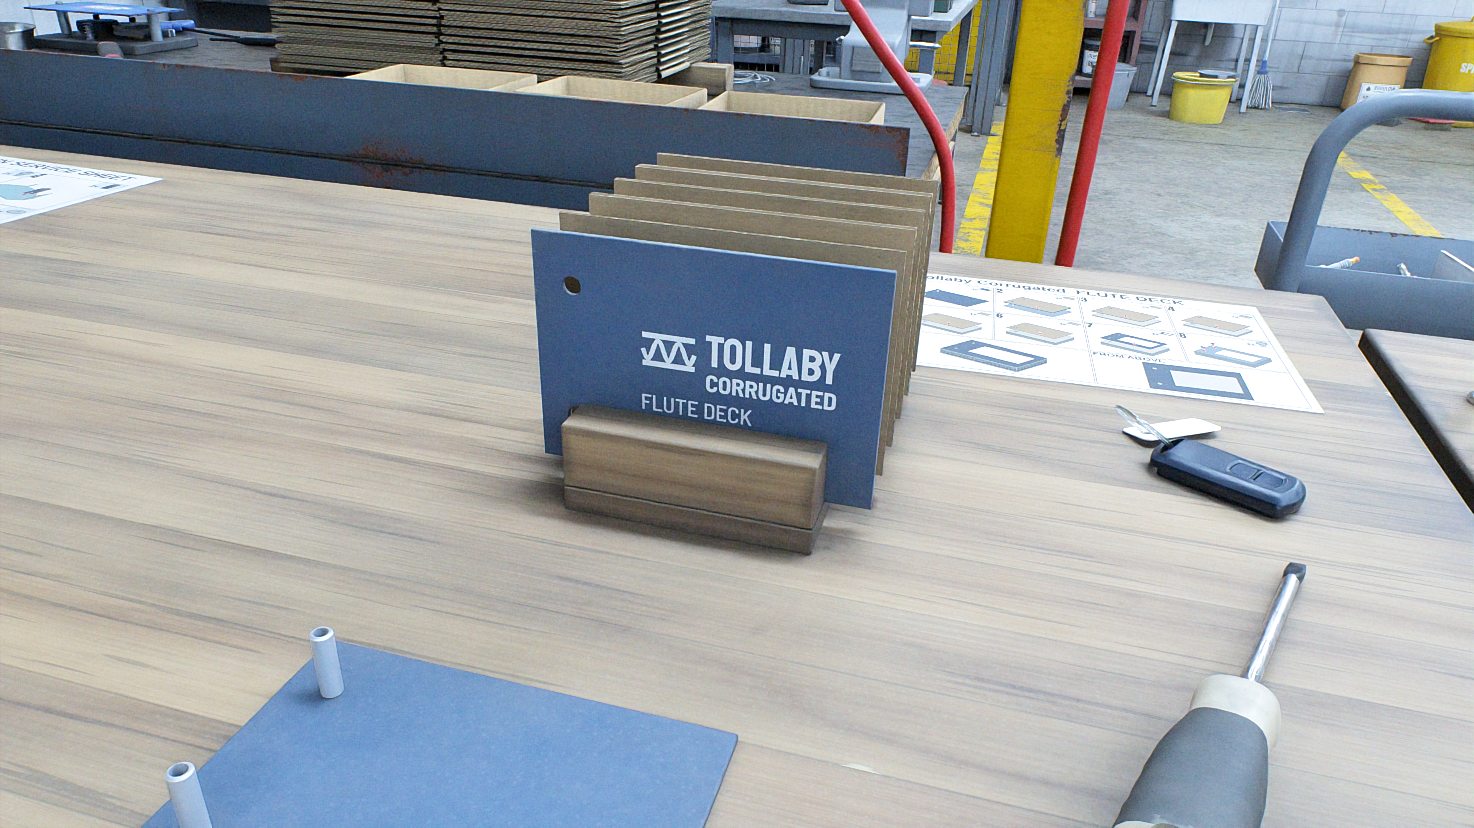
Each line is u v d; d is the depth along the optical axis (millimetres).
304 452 476
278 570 394
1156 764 285
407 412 516
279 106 1001
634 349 422
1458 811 306
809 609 383
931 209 513
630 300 413
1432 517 458
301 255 730
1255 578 411
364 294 664
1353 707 345
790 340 401
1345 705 346
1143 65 7140
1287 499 448
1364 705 346
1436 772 320
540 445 490
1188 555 424
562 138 933
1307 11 6735
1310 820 301
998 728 330
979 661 360
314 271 700
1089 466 490
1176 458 476
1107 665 360
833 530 432
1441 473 495
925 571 407
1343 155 5490
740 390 417
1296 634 379
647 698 337
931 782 309
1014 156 846
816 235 441
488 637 362
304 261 718
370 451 479
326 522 424
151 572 390
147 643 353
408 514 432
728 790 304
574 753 311
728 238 418
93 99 1058
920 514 446
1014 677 353
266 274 692
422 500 442
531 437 497
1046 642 370
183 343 584
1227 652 369
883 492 461
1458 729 337
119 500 434
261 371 554
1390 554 430
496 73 1069
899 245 432
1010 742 325
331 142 1002
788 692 342
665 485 419
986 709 338
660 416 430
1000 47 5438
